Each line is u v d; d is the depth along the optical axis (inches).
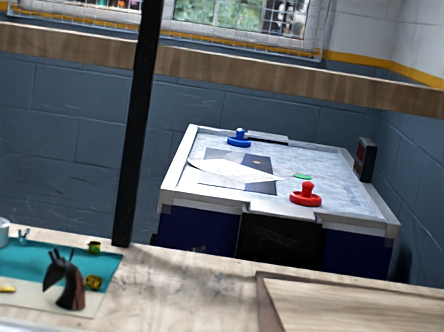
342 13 144.27
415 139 117.92
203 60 72.38
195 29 147.02
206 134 128.79
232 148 119.84
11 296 59.81
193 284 69.12
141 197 152.13
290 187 99.10
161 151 150.23
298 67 72.37
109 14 146.79
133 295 64.43
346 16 144.36
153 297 64.69
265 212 81.76
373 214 91.62
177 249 86.26
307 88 72.68
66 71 147.54
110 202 152.47
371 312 66.16
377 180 141.42
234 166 105.96
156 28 71.72
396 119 133.37
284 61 146.29
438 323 65.84
